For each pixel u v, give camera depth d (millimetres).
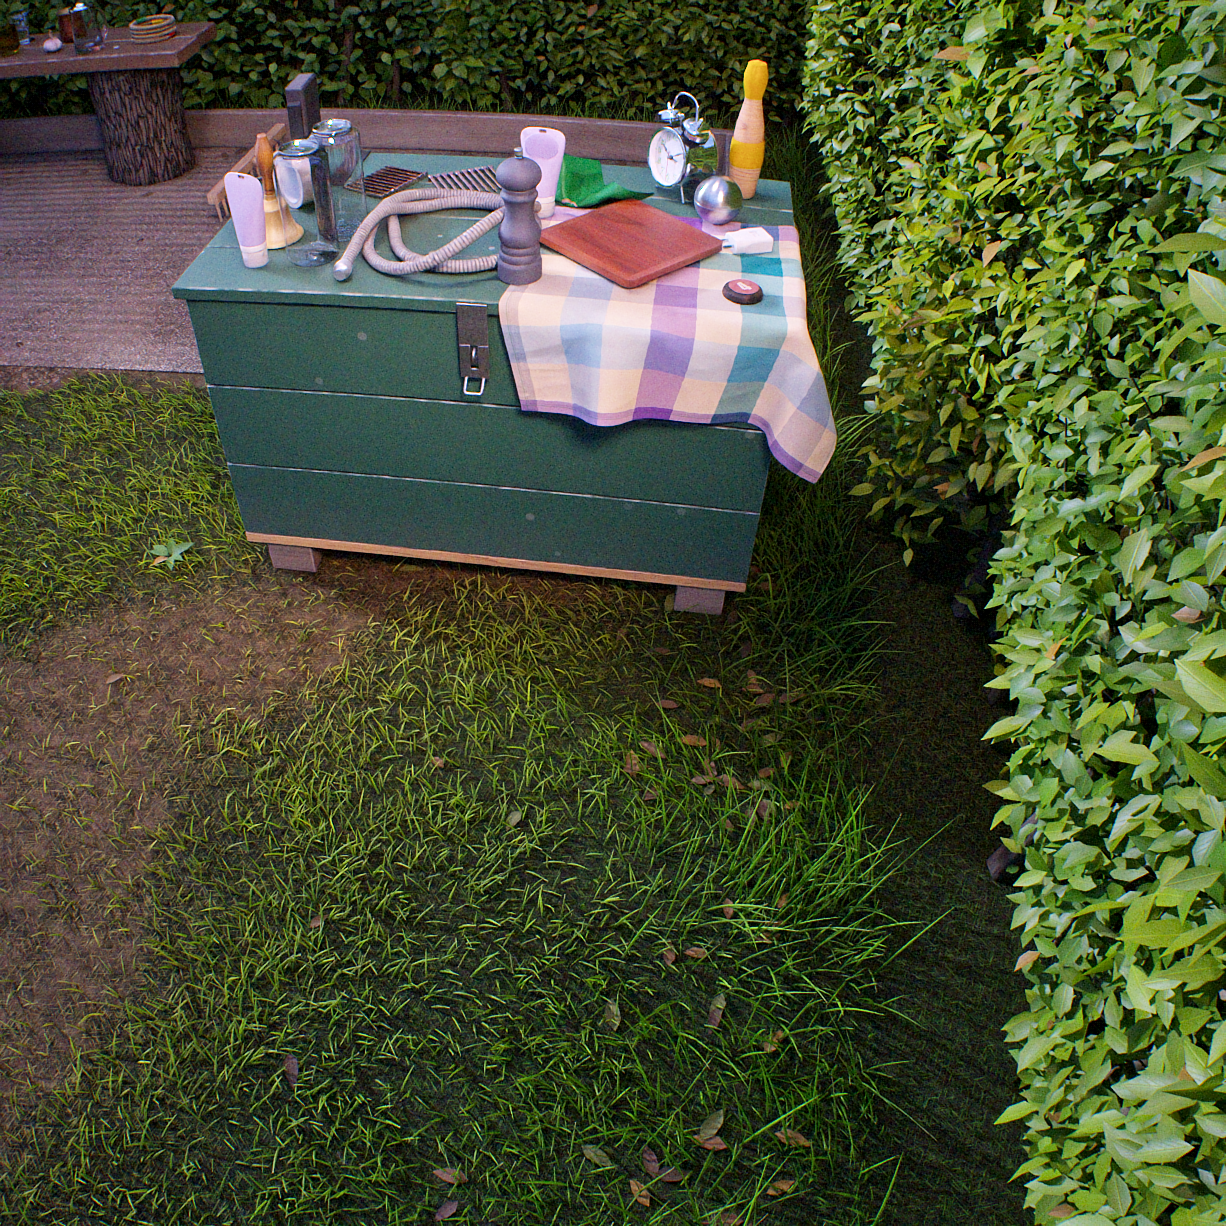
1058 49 1078
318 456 1517
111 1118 1089
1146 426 935
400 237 1370
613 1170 1083
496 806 1419
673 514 1518
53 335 2253
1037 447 1199
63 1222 998
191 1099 1114
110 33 2686
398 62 3260
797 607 1699
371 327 1336
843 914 1315
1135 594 728
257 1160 1071
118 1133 1076
